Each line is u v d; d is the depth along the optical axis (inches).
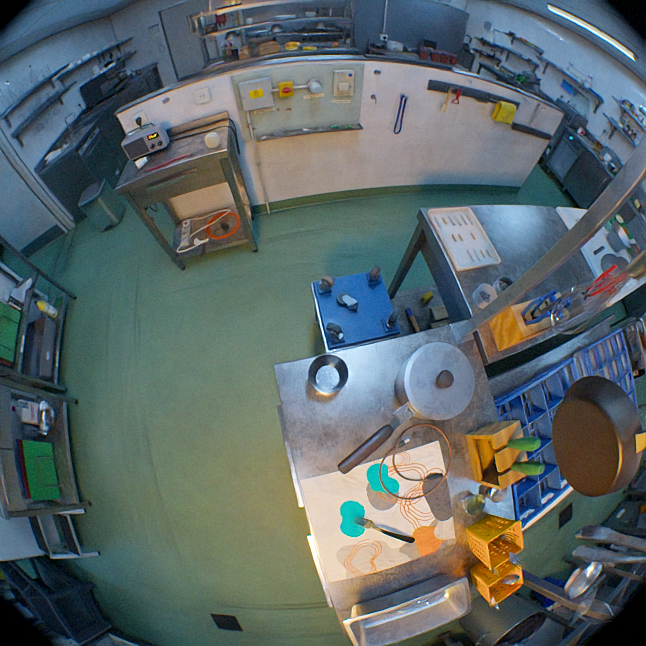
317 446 23.63
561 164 87.88
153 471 50.93
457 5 84.34
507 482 16.86
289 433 24.13
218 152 41.94
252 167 63.70
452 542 18.59
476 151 67.78
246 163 61.95
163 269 73.41
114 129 80.76
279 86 42.39
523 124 54.82
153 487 49.17
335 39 112.00
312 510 21.02
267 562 42.96
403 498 21.06
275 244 75.74
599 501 37.73
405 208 81.53
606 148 56.90
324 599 38.17
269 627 32.94
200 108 43.48
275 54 75.12
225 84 39.92
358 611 14.19
